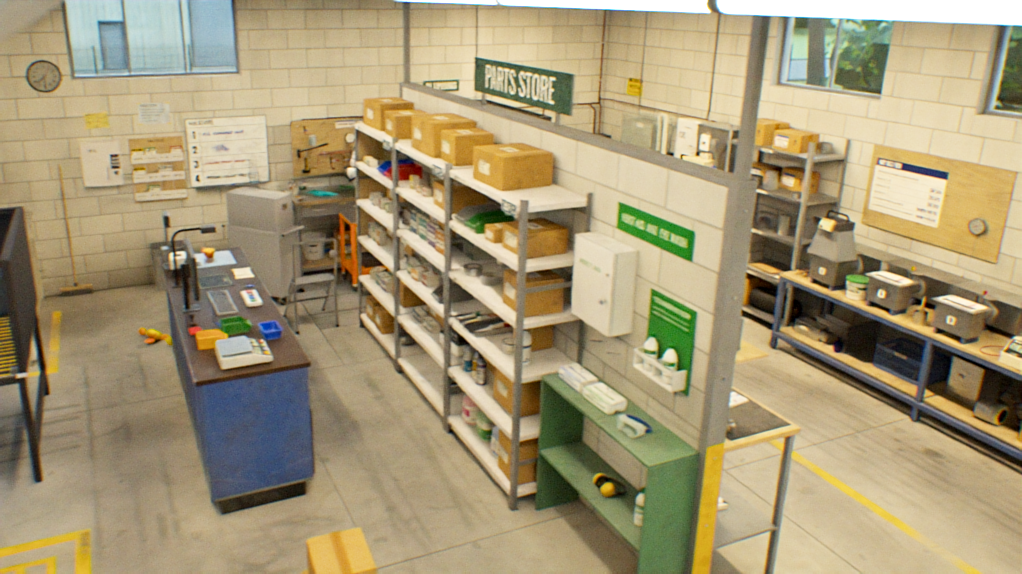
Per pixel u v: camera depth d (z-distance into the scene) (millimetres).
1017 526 4720
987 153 5830
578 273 4355
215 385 4518
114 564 4345
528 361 4729
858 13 1668
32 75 7473
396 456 5376
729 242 3471
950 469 5280
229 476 4713
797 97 7342
